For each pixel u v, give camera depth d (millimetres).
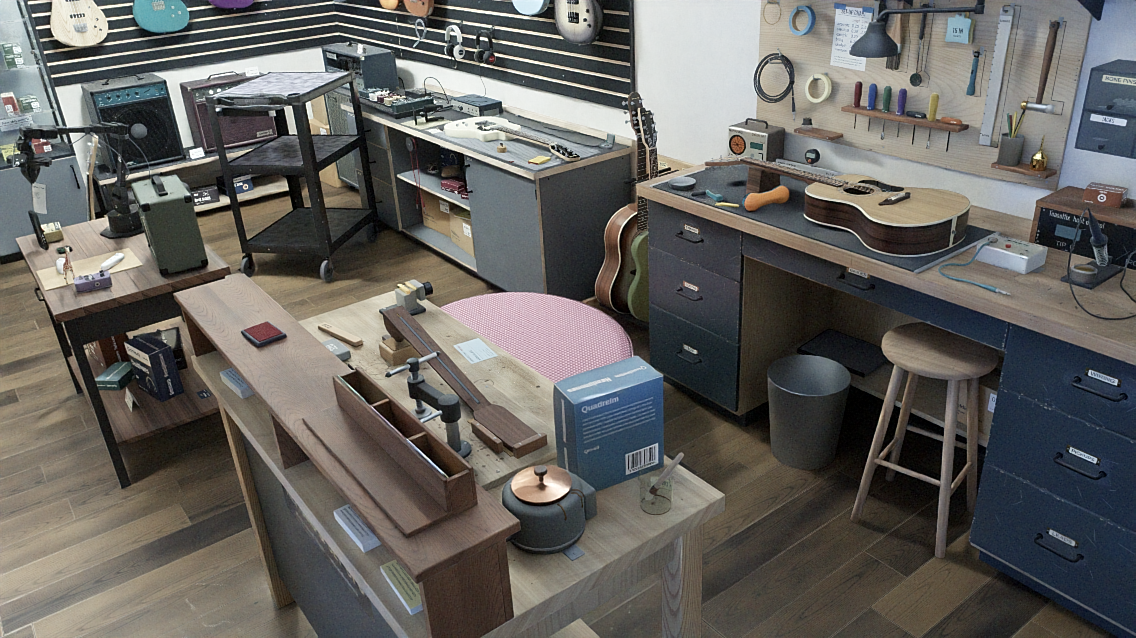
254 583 2821
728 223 3015
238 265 5318
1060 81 2586
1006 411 2414
